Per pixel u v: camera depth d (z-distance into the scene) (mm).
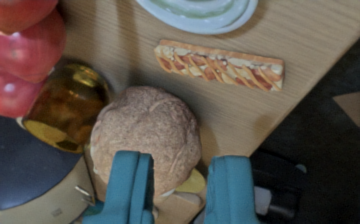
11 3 277
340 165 2461
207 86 409
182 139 402
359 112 1916
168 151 392
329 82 1821
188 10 300
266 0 281
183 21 302
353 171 2466
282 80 338
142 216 99
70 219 1038
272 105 394
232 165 111
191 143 413
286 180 2536
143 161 113
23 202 715
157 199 656
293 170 2571
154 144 387
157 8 300
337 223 3347
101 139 402
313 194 3008
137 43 389
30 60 356
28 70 365
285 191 2624
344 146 2252
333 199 2949
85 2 363
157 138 388
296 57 321
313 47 304
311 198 3090
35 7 287
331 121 2085
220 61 344
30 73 370
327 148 2341
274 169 2550
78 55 455
